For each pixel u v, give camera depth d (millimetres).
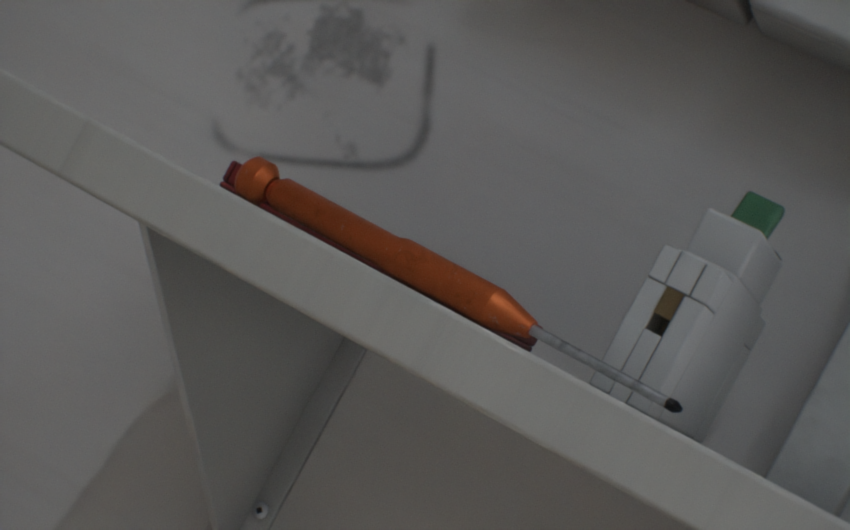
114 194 402
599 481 558
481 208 587
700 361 470
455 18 602
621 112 578
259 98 621
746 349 518
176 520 602
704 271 447
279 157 614
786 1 532
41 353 630
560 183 580
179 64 633
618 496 556
